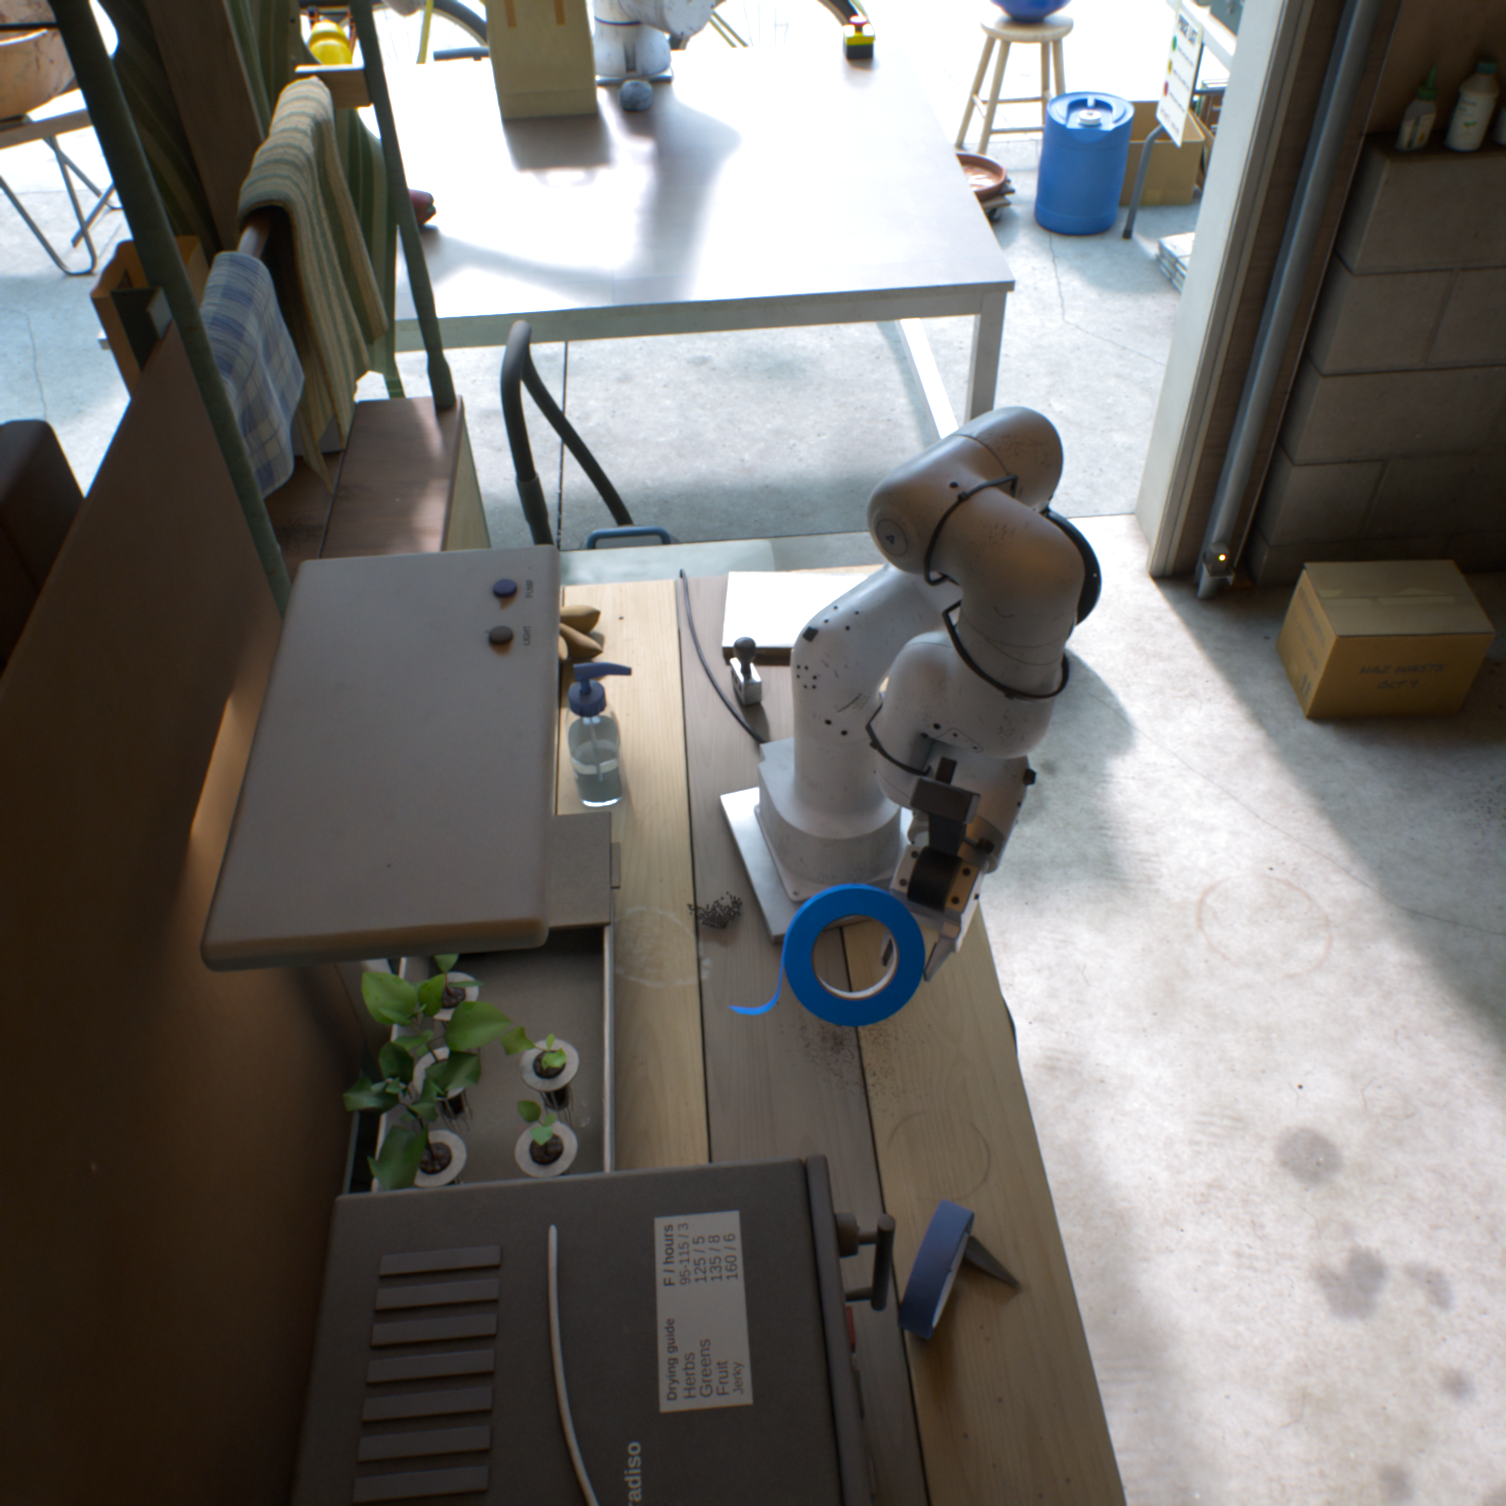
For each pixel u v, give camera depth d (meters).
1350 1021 2.203
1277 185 2.387
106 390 3.652
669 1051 1.170
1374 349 2.570
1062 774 2.598
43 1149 0.619
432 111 3.117
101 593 0.722
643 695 1.484
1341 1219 1.970
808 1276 0.777
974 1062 1.157
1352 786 2.563
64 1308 0.628
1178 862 2.441
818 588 1.586
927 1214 1.063
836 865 1.247
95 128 0.832
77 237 4.102
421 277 1.809
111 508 0.742
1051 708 1.002
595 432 3.463
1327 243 2.473
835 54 3.326
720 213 2.713
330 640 0.901
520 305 2.461
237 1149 0.862
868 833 1.224
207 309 1.200
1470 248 2.437
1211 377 2.657
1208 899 2.382
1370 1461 1.744
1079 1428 0.952
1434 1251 1.935
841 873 1.255
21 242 4.292
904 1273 1.031
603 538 2.417
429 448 1.869
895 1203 1.070
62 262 4.122
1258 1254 1.936
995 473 0.951
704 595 1.603
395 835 0.780
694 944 1.249
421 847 0.773
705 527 3.171
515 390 2.046
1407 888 2.391
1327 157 2.268
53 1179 0.627
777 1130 1.116
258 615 0.979
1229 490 2.748
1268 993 2.243
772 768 1.282
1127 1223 1.972
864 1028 1.181
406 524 1.747
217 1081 0.836
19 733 0.625
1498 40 2.277
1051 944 2.320
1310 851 2.454
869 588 1.138
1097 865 2.440
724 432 3.452
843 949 1.244
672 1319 0.760
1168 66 3.598
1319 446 2.720
